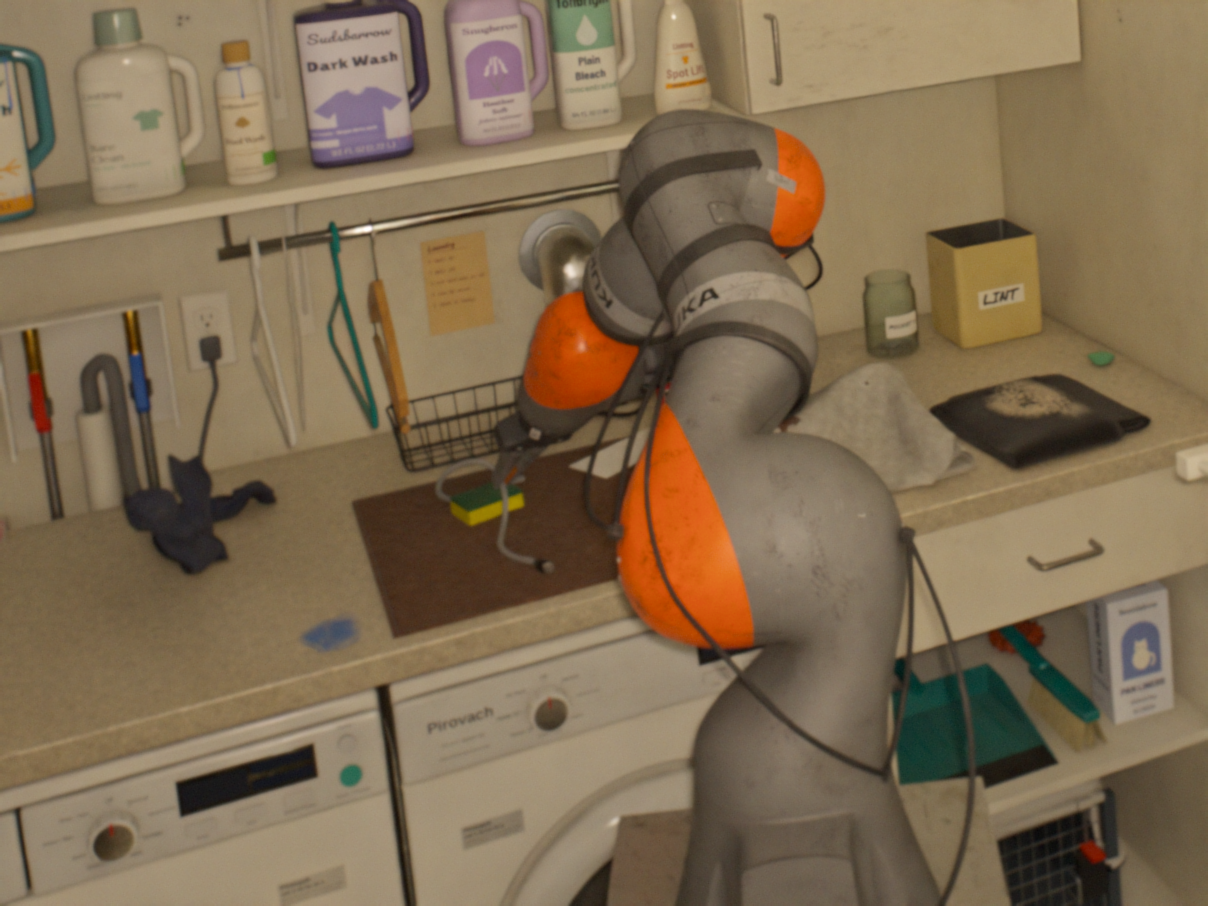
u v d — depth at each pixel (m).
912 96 2.859
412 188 2.543
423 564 2.090
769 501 1.364
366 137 2.308
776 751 1.382
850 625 1.376
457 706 1.969
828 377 2.634
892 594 1.398
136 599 2.069
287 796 1.899
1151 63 2.445
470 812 1.993
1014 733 2.443
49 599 2.089
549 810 2.032
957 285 2.693
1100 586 2.287
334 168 2.302
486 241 2.595
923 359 2.679
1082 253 2.708
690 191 1.631
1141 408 2.406
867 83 2.482
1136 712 2.458
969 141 2.911
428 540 2.158
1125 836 2.739
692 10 2.619
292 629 1.959
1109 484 2.277
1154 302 2.522
